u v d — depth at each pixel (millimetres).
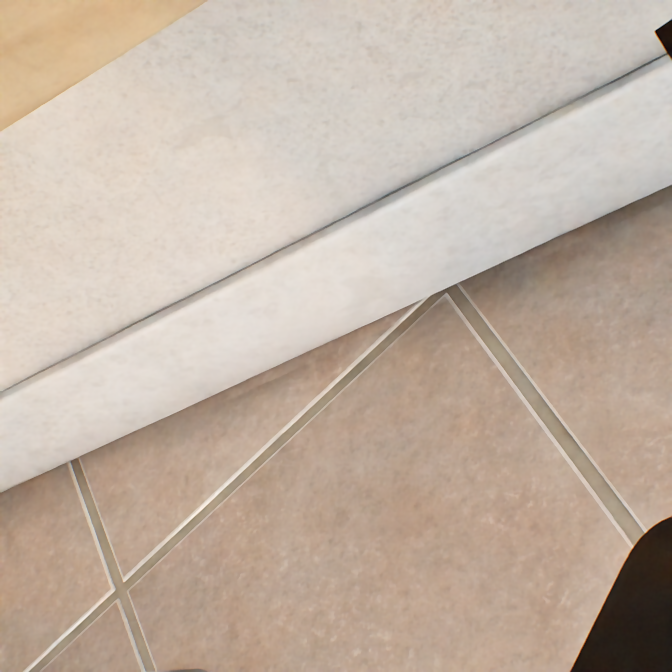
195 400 997
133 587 957
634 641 53
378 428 886
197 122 786
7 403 990
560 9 730
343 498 877
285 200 843
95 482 1032
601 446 779
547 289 853
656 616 53
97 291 908
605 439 779
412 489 847
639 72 761
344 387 923
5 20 655
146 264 888
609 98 769
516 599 767
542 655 742
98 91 764
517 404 827
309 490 898
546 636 746
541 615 753
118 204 840
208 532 936
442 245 866
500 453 819
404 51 749
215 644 887
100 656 946
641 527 741
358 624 825
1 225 851
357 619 828
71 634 976
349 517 867
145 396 990
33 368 977
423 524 830
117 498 1009
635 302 809
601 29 742
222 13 722
